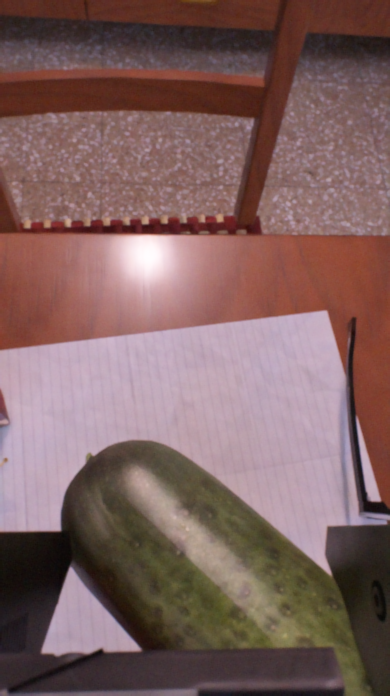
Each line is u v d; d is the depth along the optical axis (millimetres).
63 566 144
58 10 1244
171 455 161
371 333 363
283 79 542
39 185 1287
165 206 1304
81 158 1331
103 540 144
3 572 100
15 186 1279
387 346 360
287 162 1398
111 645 277
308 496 316
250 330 354
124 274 359
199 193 1330
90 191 1297
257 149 626
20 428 313
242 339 350
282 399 338
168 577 135
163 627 133
